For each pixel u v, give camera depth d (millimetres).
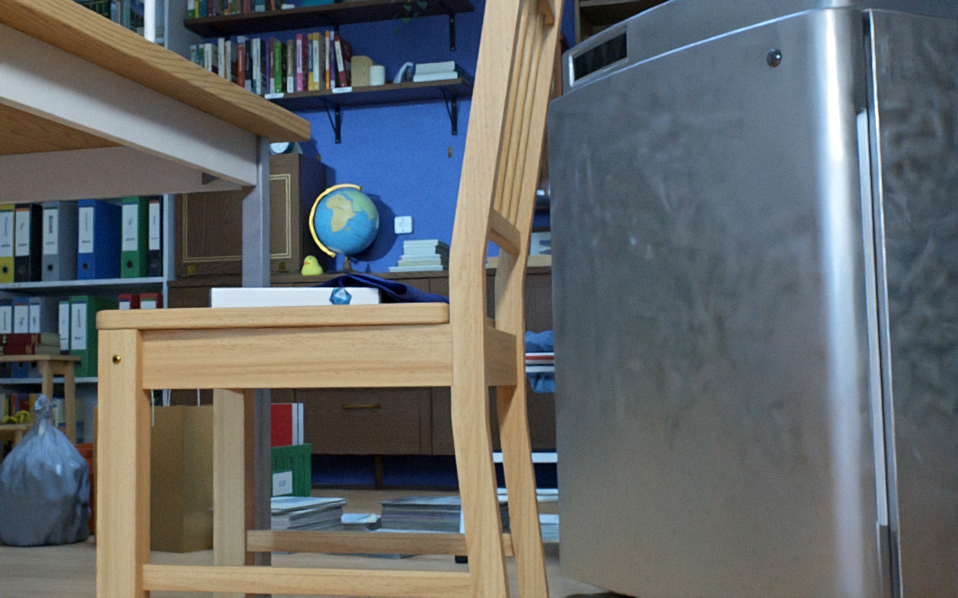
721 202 2047
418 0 5261
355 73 5388
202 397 5234
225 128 1806
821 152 1904
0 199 2040
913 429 1882
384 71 5332
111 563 1391
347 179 5532
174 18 5543
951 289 1936
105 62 1477
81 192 1997
